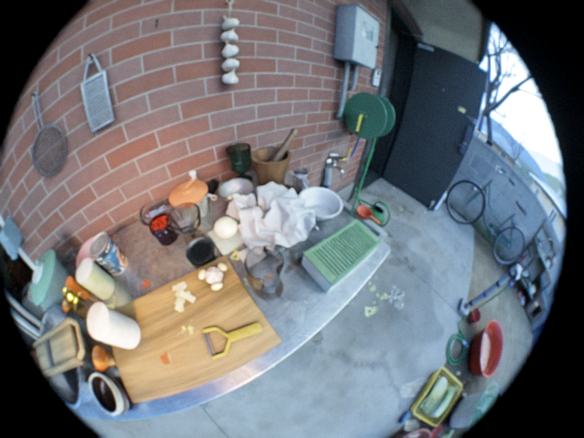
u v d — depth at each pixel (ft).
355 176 5.376
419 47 2.914
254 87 1.831
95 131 0.928
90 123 0.805
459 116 3.306
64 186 0.858
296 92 2.233
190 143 1.798
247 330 0.983
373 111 2.622
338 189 5.105
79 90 0.527
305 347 2.856
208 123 1.791
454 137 3.883
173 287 1.170
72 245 1.152
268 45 1.506
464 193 5.361
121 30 0.434
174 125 1.541
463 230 5.128
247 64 1.566
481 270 3.559
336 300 1.250
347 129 3.591
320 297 1.273
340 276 1.207
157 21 0.578
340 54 1.980
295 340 1.031
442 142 4.405
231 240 1.597
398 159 6.390
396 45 3.793
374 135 2.865
